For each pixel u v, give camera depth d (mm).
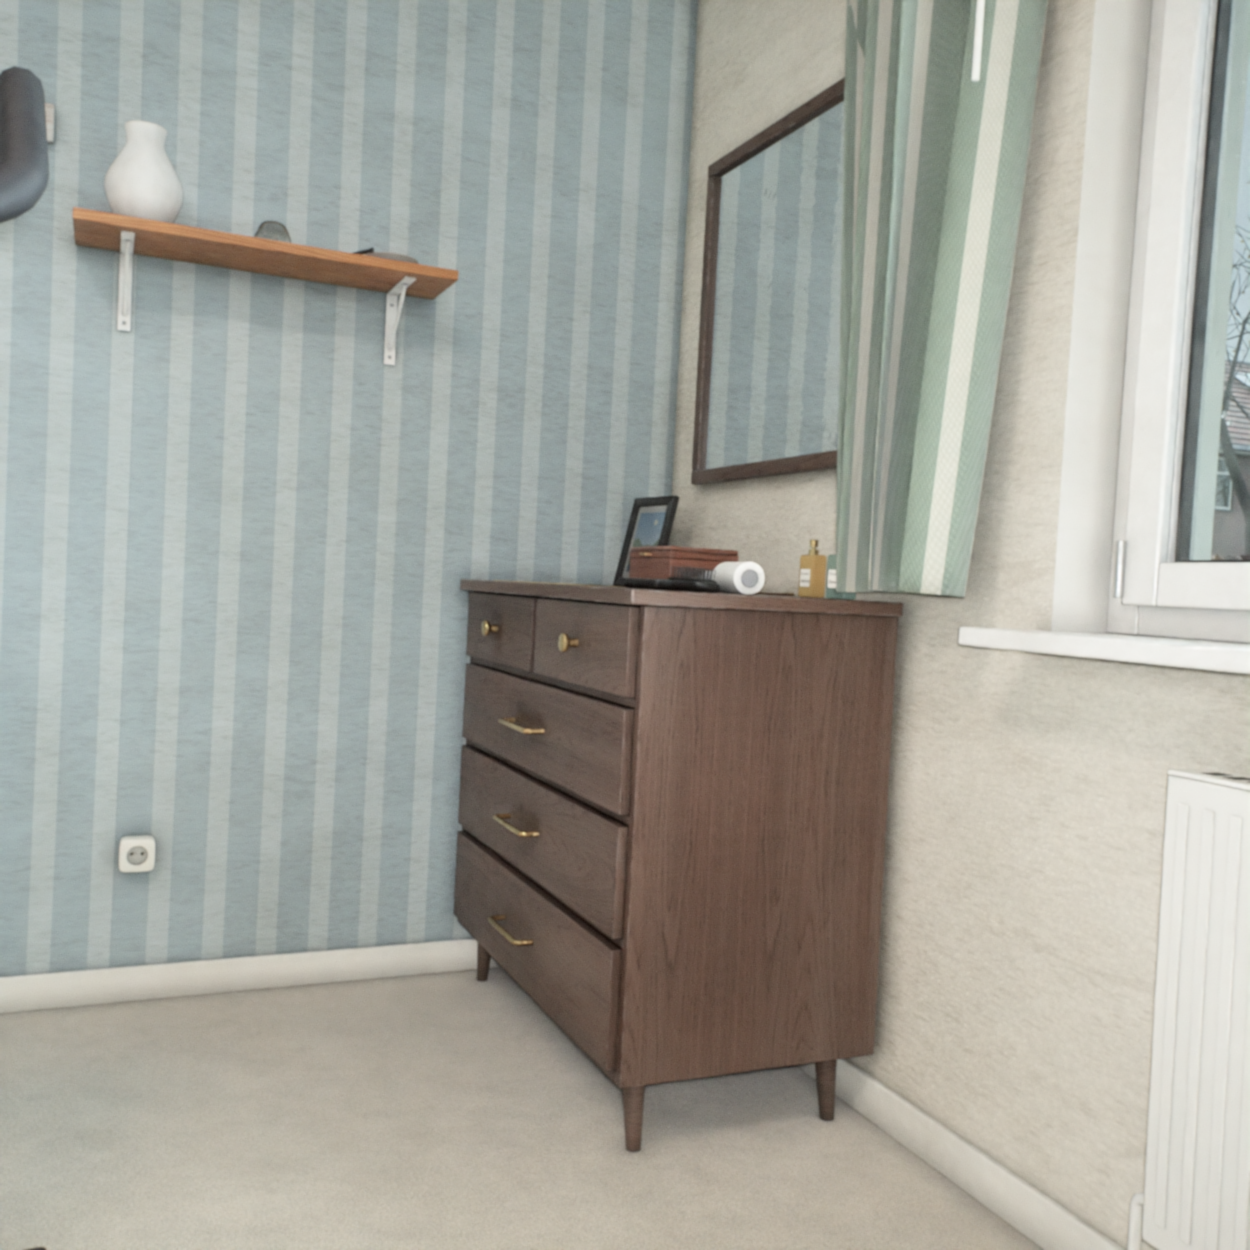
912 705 1955
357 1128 1886
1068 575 1685
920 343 1758
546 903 2068
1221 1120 1285
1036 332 1726
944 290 1655
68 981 2329
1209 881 1306
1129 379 1694
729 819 1851
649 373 2775
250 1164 1759
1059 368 1682
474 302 2599
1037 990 1680
